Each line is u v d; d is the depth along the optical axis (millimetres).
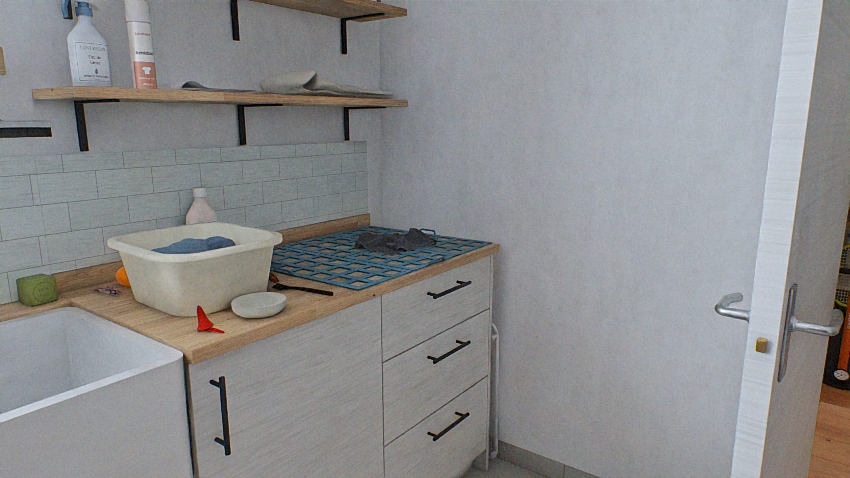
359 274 1611
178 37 1632
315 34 2033
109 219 1529
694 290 1740
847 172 1314
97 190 1495
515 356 2164
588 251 1922
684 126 1680
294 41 1962
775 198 805
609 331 1924
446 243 2014
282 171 1975
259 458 1278
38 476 896
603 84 1801
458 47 2091
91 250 1501
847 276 3250
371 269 1665
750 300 1652
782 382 928
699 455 1813
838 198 1234
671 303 1787
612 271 1883
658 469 1901
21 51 1333
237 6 1753
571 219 1939
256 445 1266
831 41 839
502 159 2059
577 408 2044
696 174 1683
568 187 1927
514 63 1969
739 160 1610
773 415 898
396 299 1610
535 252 2041
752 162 1592
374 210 2403
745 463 887
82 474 951
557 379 2073
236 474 1231
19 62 1333
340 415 1479
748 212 1618
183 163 1679
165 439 1066
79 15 1306
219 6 1722
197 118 1709
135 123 1564
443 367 1854
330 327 1410
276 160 1948
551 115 1920
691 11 1620
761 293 835
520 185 2033
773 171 801
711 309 1719
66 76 1415
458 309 1885
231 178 1815
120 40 1506
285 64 1944
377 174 2390
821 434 2452
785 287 815
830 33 820
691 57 1639
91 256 1503
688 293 1751
